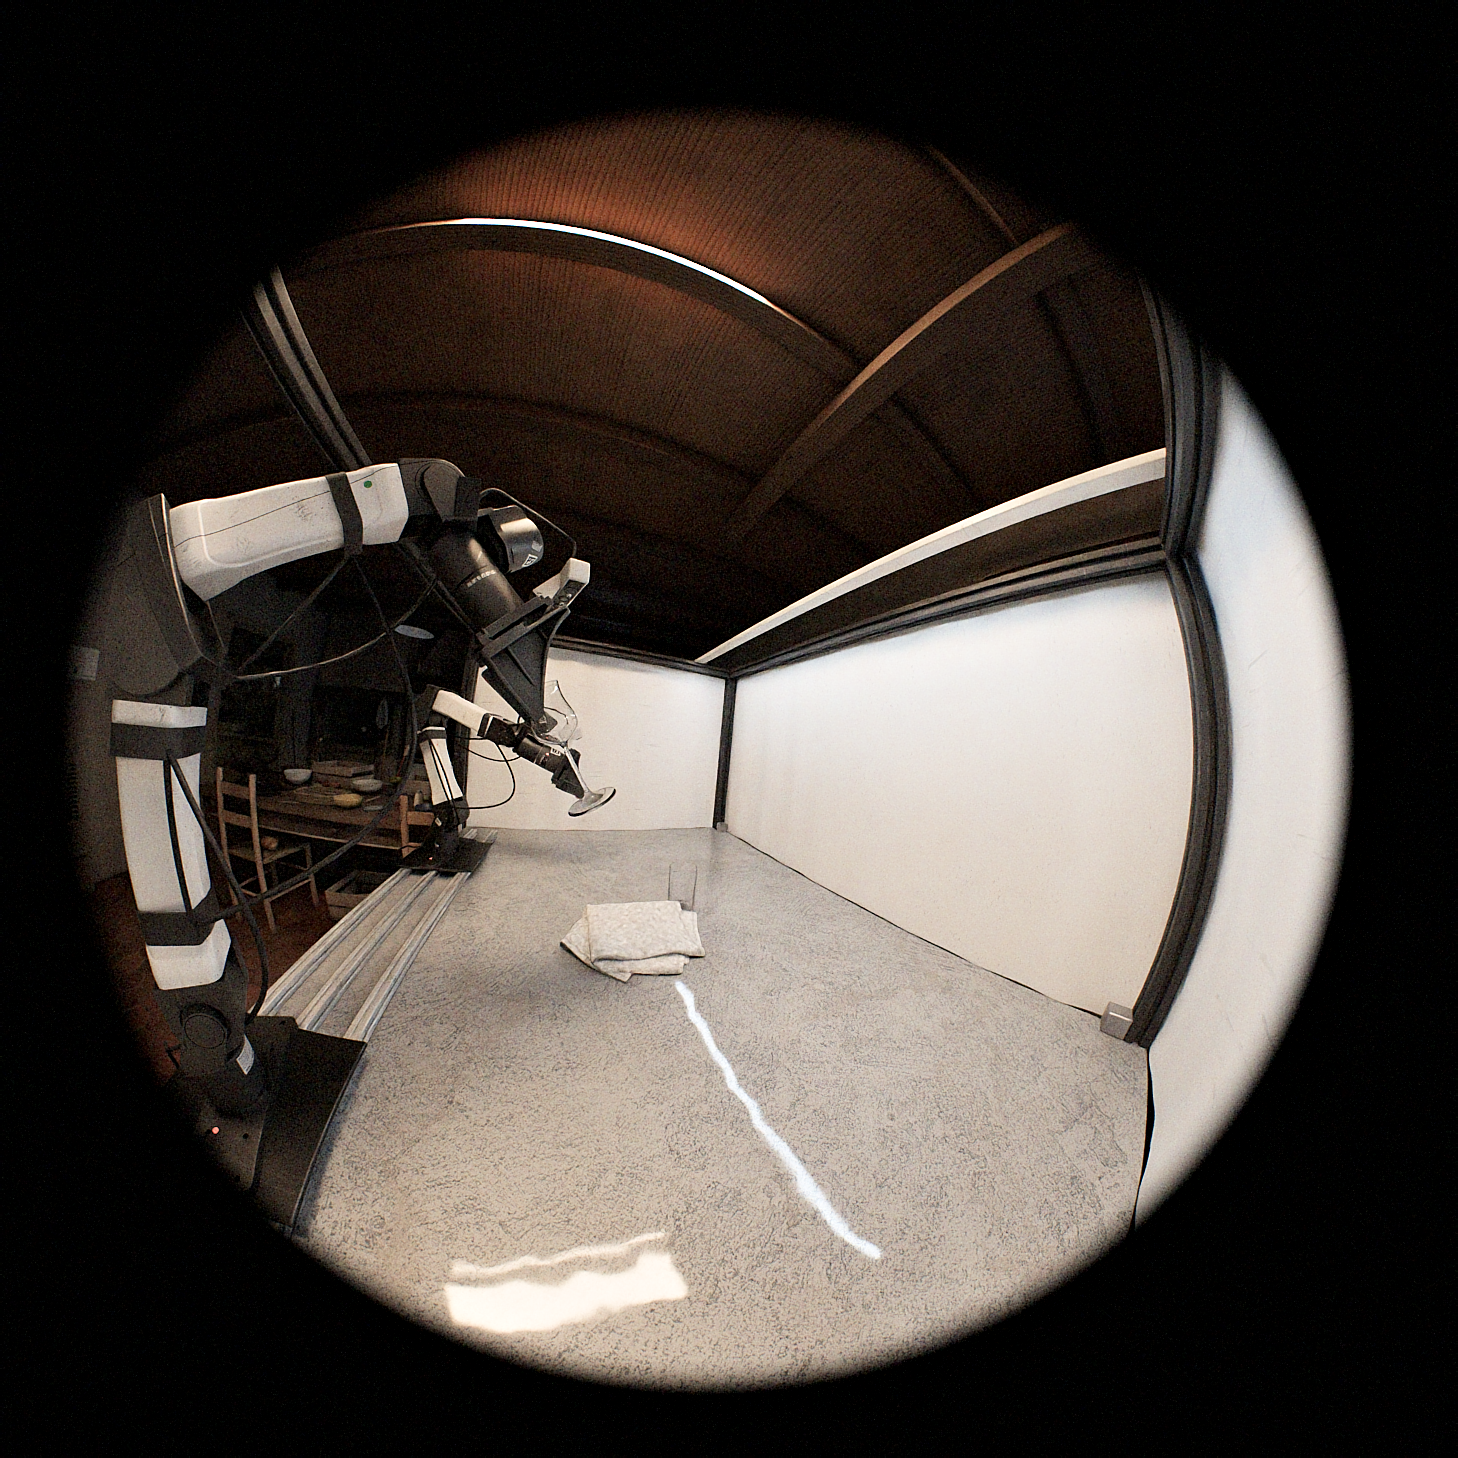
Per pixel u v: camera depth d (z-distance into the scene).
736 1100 0.189
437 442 0.704
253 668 1.719
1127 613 0.192
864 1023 0.282
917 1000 0.306
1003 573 0.887
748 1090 0.201
